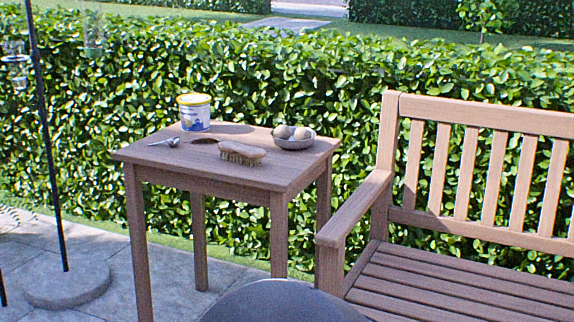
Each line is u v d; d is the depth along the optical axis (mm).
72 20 3166
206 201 2805
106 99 2737
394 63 2198
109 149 2888
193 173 1766
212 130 2089
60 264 2495
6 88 3032
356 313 273
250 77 2411
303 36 2470
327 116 2350
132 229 1972
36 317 2265
